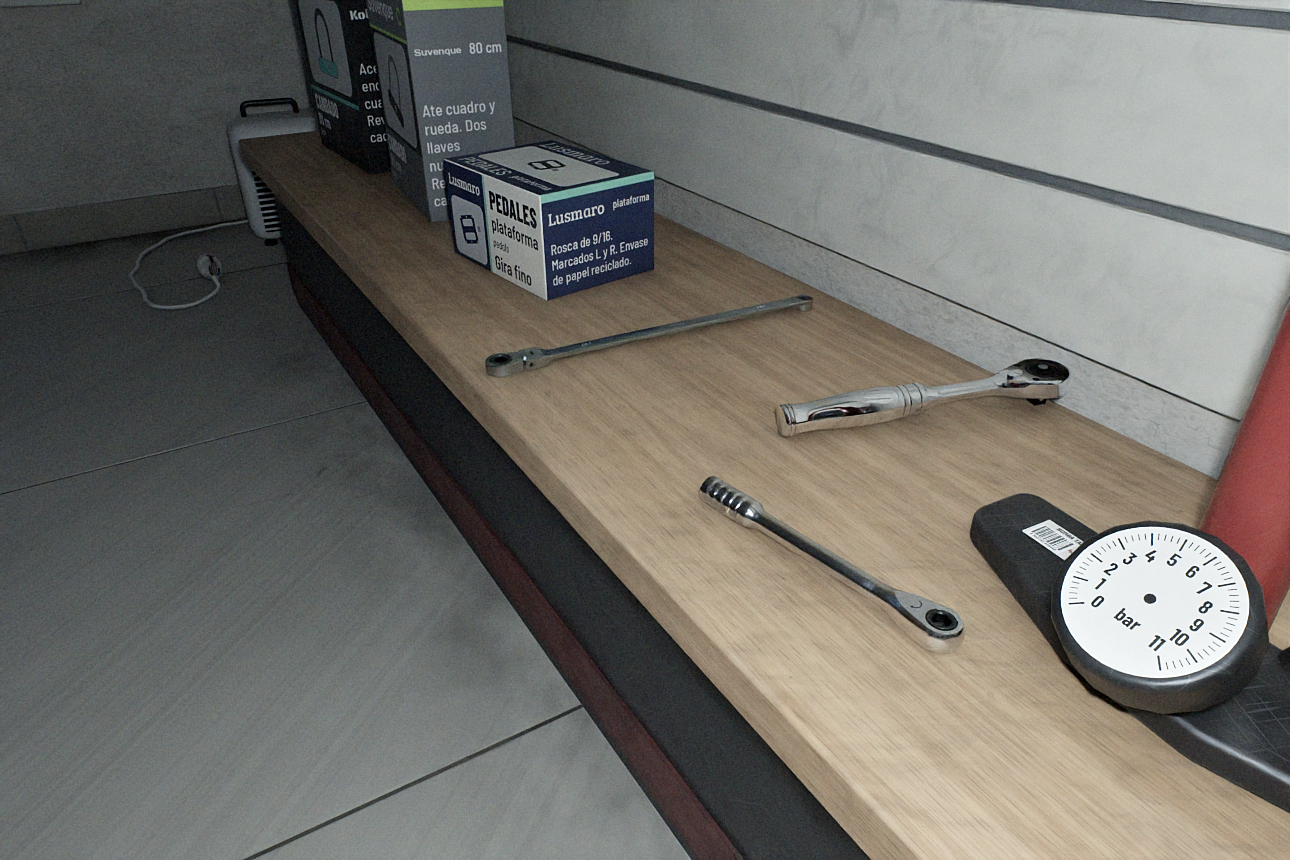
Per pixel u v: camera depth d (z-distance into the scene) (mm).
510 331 698
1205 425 527
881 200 676
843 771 342
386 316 785
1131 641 327
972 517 484
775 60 735
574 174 762
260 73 1722
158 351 1274
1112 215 522
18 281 1513
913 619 397
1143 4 485
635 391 611
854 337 687
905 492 505
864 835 339
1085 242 542
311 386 1180
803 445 549
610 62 978
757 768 468
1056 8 521
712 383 621
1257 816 324
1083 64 513
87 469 1005
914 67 616
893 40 625
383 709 703
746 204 822
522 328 703
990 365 652
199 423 1095
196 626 784
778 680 382
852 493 504
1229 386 492
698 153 865
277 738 678
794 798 442
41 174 1609
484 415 614
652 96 907
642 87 918
